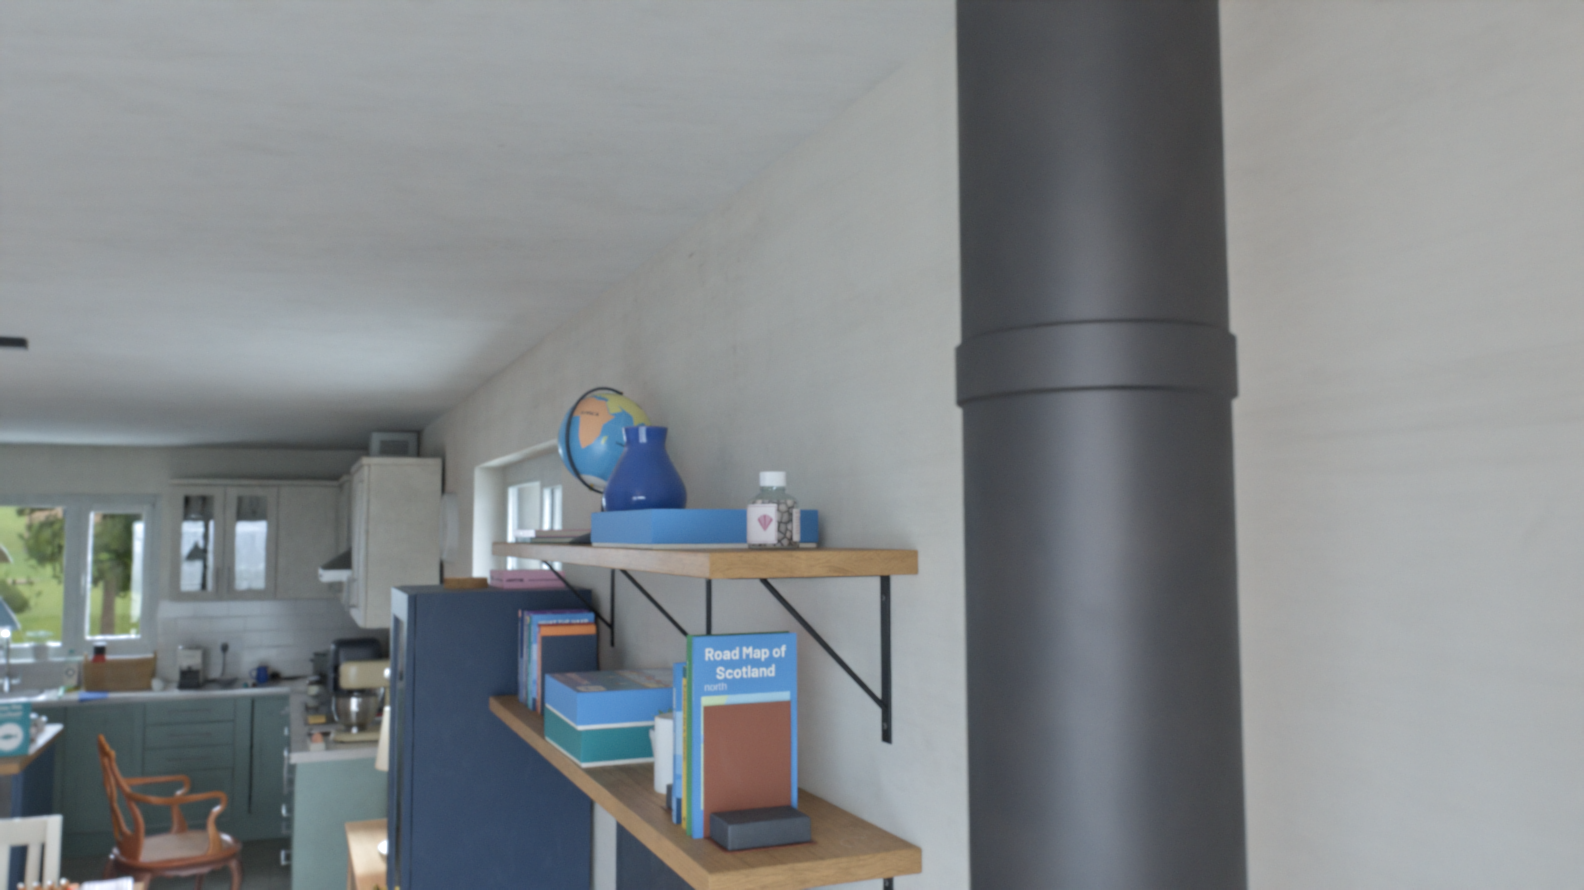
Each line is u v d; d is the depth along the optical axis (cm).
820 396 161.8
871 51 137.8
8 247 230.2
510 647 263.1
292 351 364.1
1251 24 90.1
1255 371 88.8
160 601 759.6
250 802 735.6
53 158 175.7
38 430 638.3
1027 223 55.2
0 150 172.0
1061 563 53.3
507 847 259.8
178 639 762.1
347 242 227.5
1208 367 54.2
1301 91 85.5
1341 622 81.0
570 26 130.6
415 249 233.4
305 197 196.8
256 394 476.9
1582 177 66.6
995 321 56.4
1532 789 68.4
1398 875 76.4
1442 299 74.5
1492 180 71.6
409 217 209.6
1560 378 67.5
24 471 736.5
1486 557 71.4
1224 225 57.0
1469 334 72.8
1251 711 88.4
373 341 345.7
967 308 58.7
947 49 132.4
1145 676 52.3
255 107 155.1
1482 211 72.2
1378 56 79.4
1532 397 69.0
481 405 449.6
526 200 199.2
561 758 189.6
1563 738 66.8
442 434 562.5
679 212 207.2
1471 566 72.2
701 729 138.8
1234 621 55.2
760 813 136.8
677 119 160.3
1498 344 71.0
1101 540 52.8
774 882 126.0
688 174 185.1
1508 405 70.3
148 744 699.7
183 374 415.7
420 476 541.8
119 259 240.7
